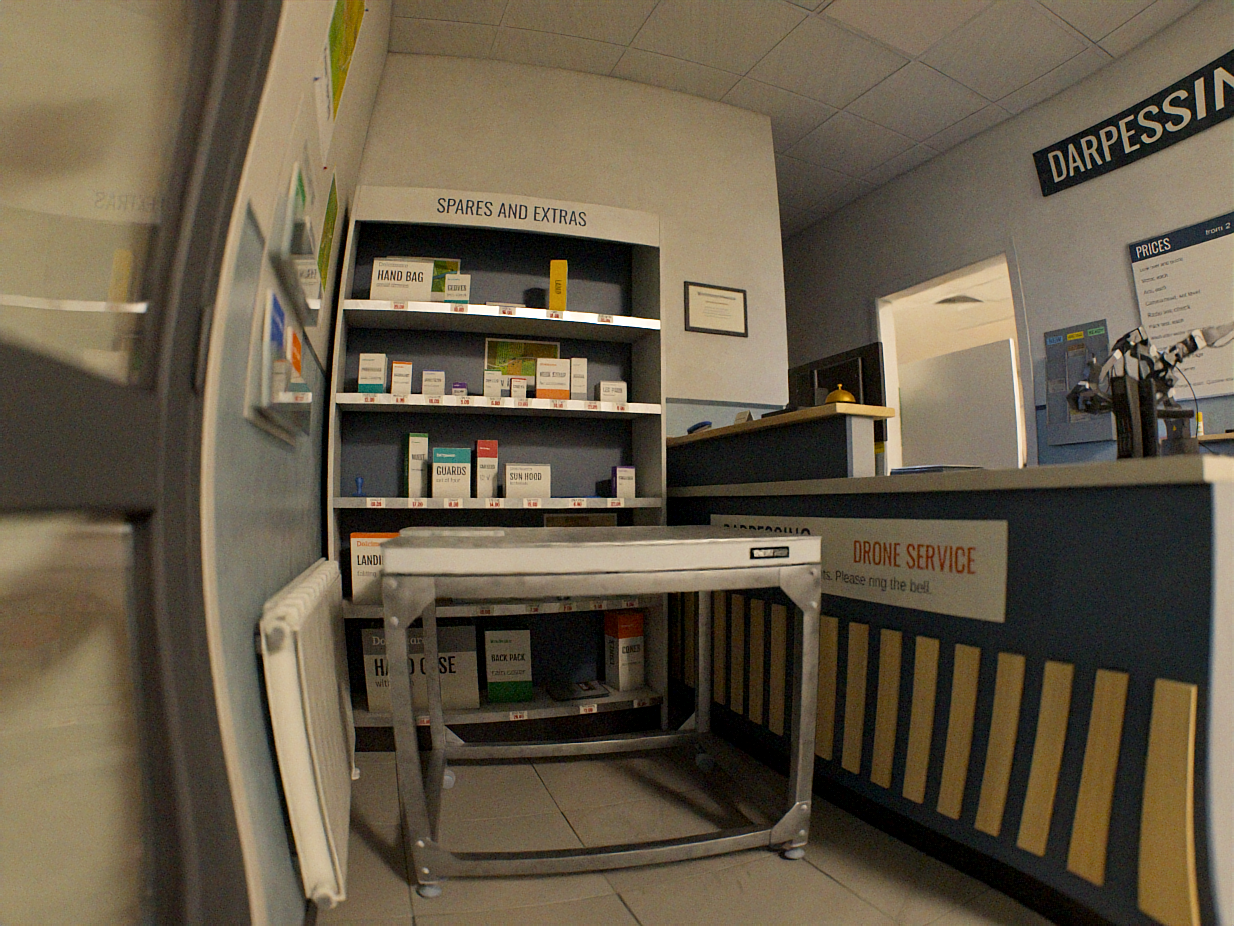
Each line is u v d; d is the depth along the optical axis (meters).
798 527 1.773
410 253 2.310
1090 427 2.423
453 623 2.156
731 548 1.293
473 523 2.375
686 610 2.409
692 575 1.273
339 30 1.094
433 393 2.119
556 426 2.519
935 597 1.288
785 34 2.321
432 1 1.987
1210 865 0.692
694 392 2.786
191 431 0.610
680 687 2.473
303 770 0.875
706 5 2.147
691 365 2.786
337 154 1.539
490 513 2.402
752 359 2.910
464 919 1.039
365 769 1.760
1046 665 0.992
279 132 0.817
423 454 2.205
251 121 0.659
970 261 3.125
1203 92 1.848
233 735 0.686
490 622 2.379
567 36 2.348
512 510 2.436
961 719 1.176
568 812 1.609
